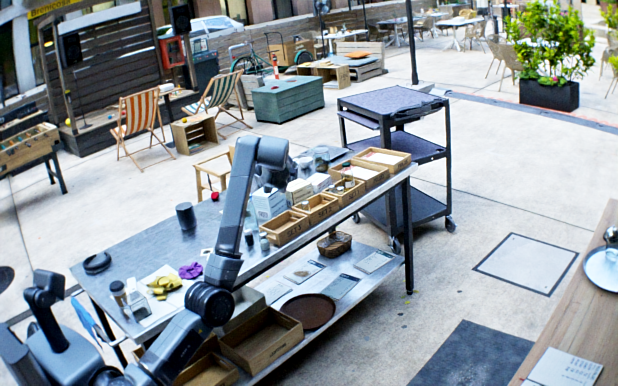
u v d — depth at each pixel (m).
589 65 5.768
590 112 6.026
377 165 2.573
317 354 2.625
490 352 2.412
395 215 3.392
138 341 1.551
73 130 6.733
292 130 6.677
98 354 1.055
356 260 3.014
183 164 5.950
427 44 12.961
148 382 1.009
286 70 11.357
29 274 3.740
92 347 1.077
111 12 7.779
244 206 1.226
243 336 2.404
